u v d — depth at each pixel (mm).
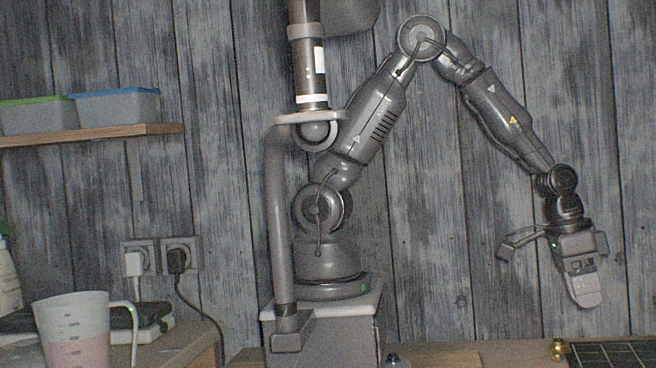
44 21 1725
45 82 1733
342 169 1113
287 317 941
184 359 1453
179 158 1679
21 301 1721
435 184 1567
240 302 1669
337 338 1059
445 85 1551
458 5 1535
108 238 1727
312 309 1057
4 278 1675
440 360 1322
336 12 687
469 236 1559
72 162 1733
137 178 1694
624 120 1485
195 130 1666
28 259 1770
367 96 1095
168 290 1704
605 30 1480
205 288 1684
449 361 1312
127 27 1685
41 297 1769
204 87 1656
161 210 1696
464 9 1533
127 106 1533
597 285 1076
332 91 1599
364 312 1048
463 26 1536
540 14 1503
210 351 1658
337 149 1109
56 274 1758
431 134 1563
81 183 1732
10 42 1745
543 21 1503
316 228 1117
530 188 1529
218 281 1677
